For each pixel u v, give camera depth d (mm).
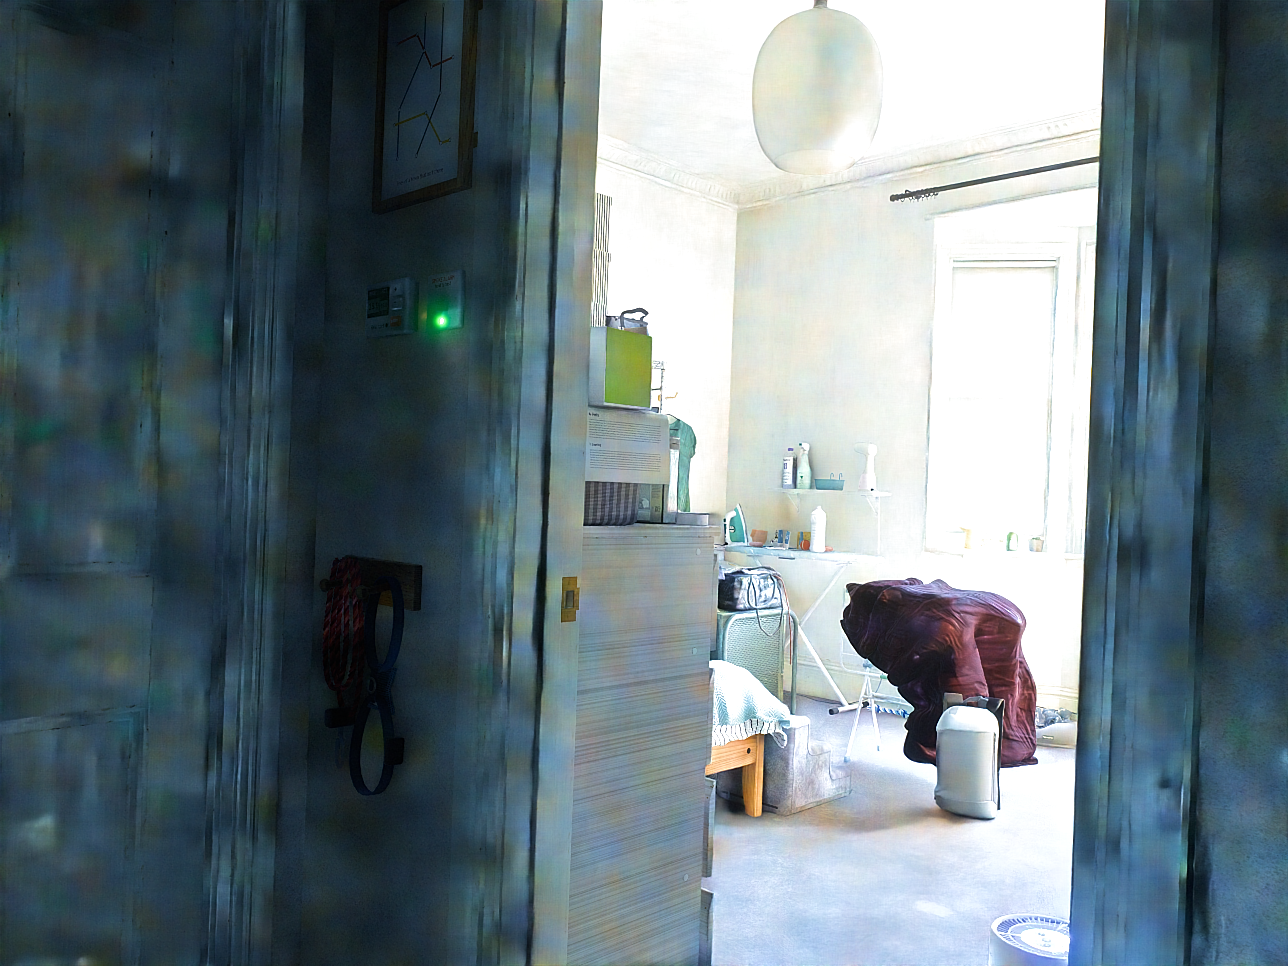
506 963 1439
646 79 4825
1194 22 817
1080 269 5493
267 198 1728
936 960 2680
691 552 1829
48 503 1603
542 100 1441
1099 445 870
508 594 1431
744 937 2775
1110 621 853
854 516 5987
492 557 1436
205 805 1775
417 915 1571
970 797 3840
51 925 1622
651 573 1759
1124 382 850
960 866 3374
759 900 3030
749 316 6566
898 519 5787
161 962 1730
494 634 1437
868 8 4039
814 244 6231
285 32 1741
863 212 5997
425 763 1567
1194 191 814
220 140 1761
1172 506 819
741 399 6595
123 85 1662
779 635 4371
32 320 1580
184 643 1742
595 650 1672
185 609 1742
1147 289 846
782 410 6367
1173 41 829
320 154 1805
